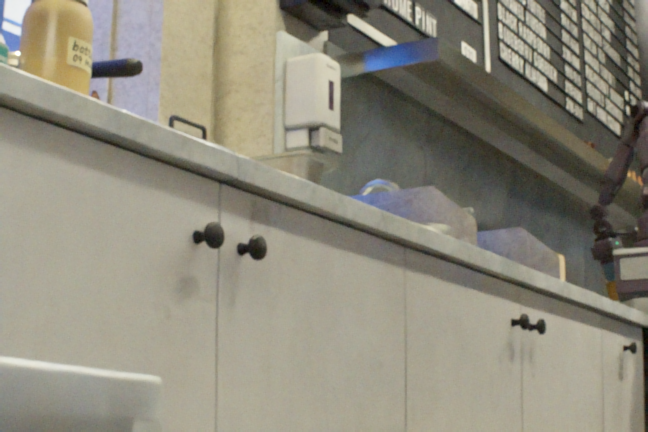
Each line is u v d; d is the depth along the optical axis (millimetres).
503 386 1974
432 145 3258
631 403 2637
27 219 1051
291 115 2578
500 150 3618
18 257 1036
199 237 1265
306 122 2556
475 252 1880
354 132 2873
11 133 1043
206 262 1283
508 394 1991
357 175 2864
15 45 27160
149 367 1180
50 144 1087
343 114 2835
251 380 1334
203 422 1247
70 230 1100
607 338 2514
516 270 2029
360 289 1576
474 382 1871
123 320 1153
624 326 2638
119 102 2541
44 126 1082
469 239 2177
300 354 1430
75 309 1094
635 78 5319
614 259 3174
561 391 2225
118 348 1141
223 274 1309
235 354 1312
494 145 3393
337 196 1512
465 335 1858
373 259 1617
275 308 1393
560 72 4352
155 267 1206
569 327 2299
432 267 1777
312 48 2738
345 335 1529
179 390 1218
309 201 1451
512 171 3772
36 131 1072
